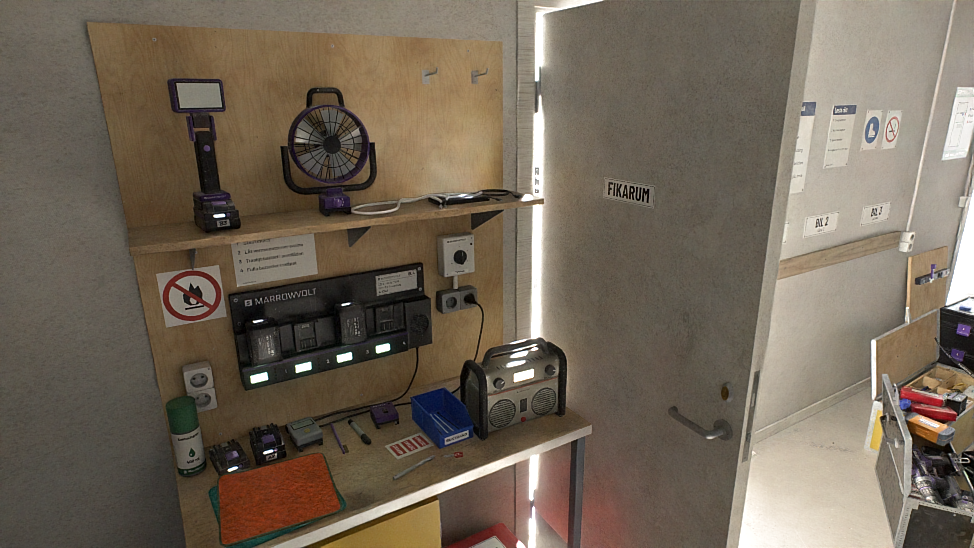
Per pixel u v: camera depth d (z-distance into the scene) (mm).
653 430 1628
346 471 1457
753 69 1193
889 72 2929
